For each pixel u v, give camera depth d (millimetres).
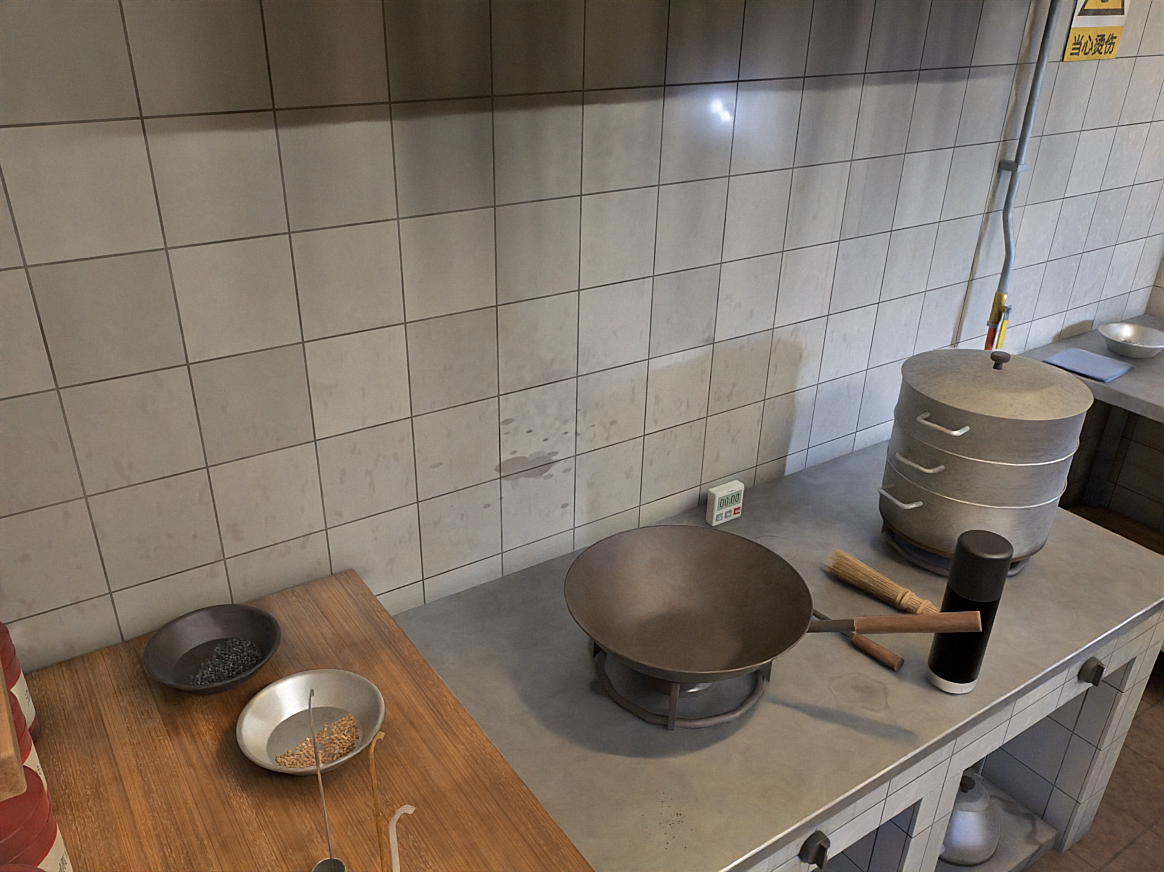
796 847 1263
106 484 1205
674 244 1577
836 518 1859
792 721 1358
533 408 1548
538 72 1313
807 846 1263
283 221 1197
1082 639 1538
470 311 1406
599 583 1466
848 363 1976
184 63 1064
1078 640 1536
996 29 1815
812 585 1656
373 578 1504
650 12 1374
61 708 1184
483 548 1610
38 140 1016
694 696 1398
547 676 1432
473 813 1052
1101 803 2129
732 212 1622
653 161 1484
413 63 1210
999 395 1536
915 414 1611
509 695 1394
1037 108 1989
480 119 1292
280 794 1070
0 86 978
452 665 1450
